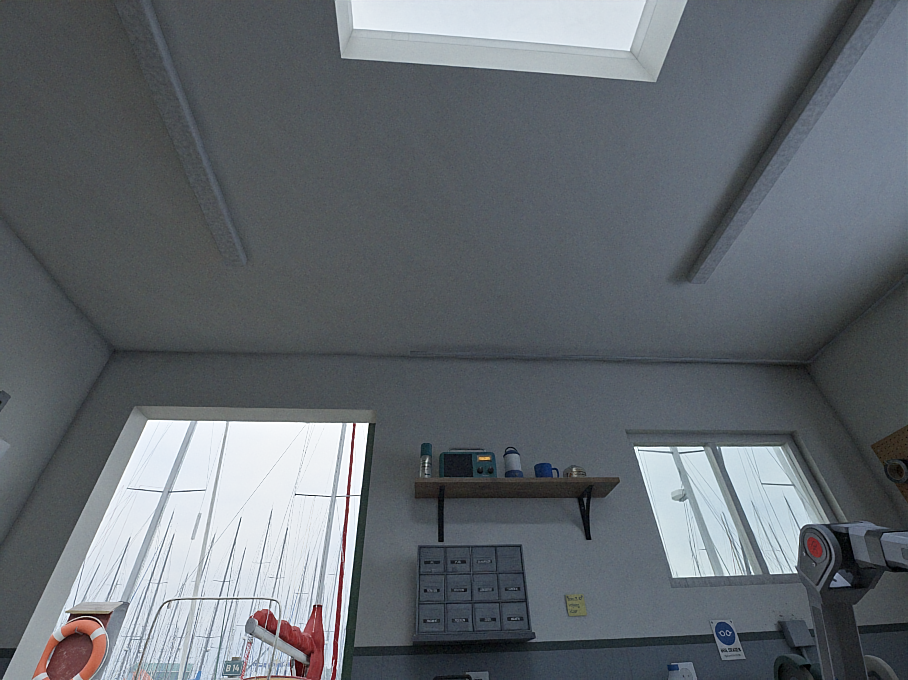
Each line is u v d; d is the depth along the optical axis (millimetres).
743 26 1261
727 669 1638
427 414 2253
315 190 1647
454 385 2380
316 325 2249
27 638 1553
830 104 1441
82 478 1908
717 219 1801
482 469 1928
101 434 2045
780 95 1417
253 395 2245
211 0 1178
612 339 2411
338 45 1276
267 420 2304
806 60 1335
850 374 2370
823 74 1327
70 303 2048
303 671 9467
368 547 1826
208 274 1956
